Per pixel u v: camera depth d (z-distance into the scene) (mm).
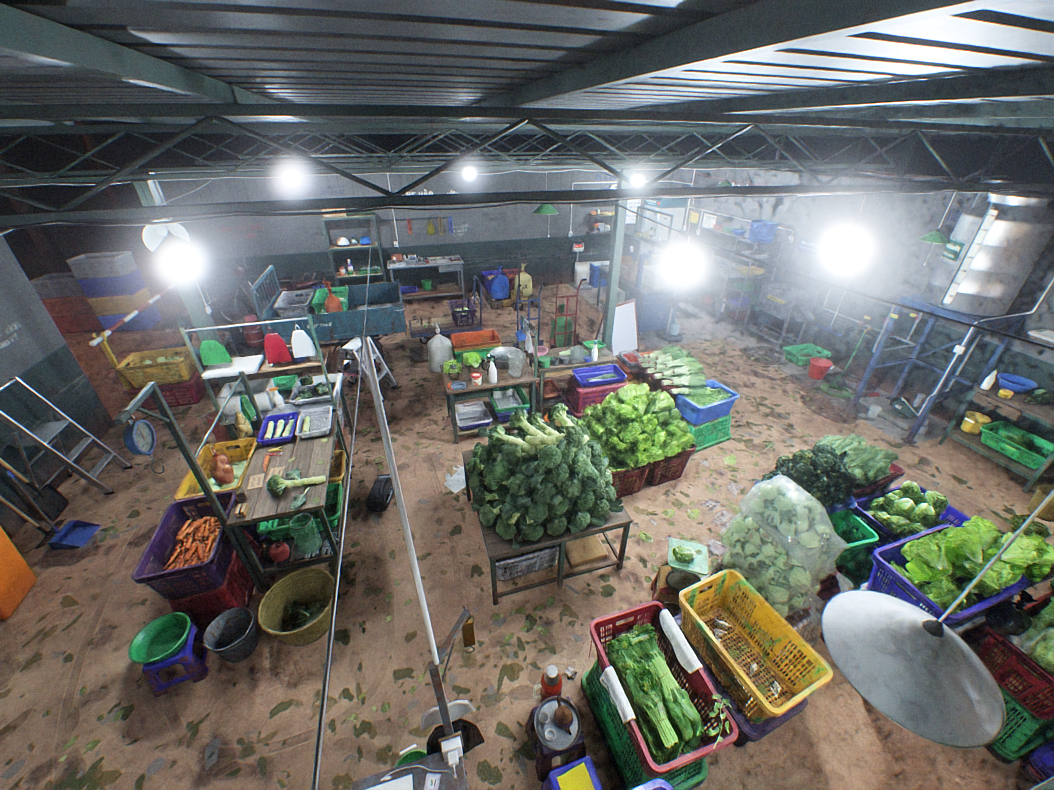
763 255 7129
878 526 3004
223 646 2841
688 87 1675
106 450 4271
